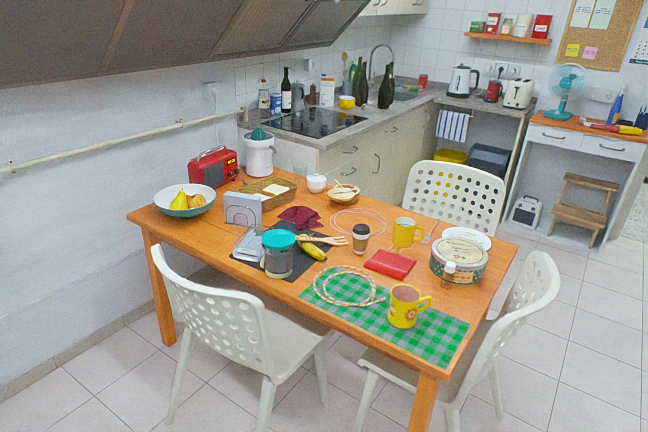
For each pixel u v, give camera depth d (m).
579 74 3.002
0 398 1.777
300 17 2.072
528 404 1.909
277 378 1.386
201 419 1.767
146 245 1.837
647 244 3.229
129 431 1.706
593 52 2.902
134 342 2.121
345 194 1.893
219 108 2.307
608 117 2.896
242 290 1.810
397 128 2.849
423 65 3.593
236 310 1.223
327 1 2.048
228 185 2.056
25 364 1.834
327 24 2.333
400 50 3.657
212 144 2.344
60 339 1.936
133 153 1.958
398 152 3.087
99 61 1.456
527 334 2.305
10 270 1.667
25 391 1.845
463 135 3.253
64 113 1.656
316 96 2.994
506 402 1.912
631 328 2.387
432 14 3.401
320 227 1.738
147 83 1.910
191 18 1.549
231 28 1.773
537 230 3.274
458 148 3.695
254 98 2.500
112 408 1.792
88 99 1.716
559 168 3.285
